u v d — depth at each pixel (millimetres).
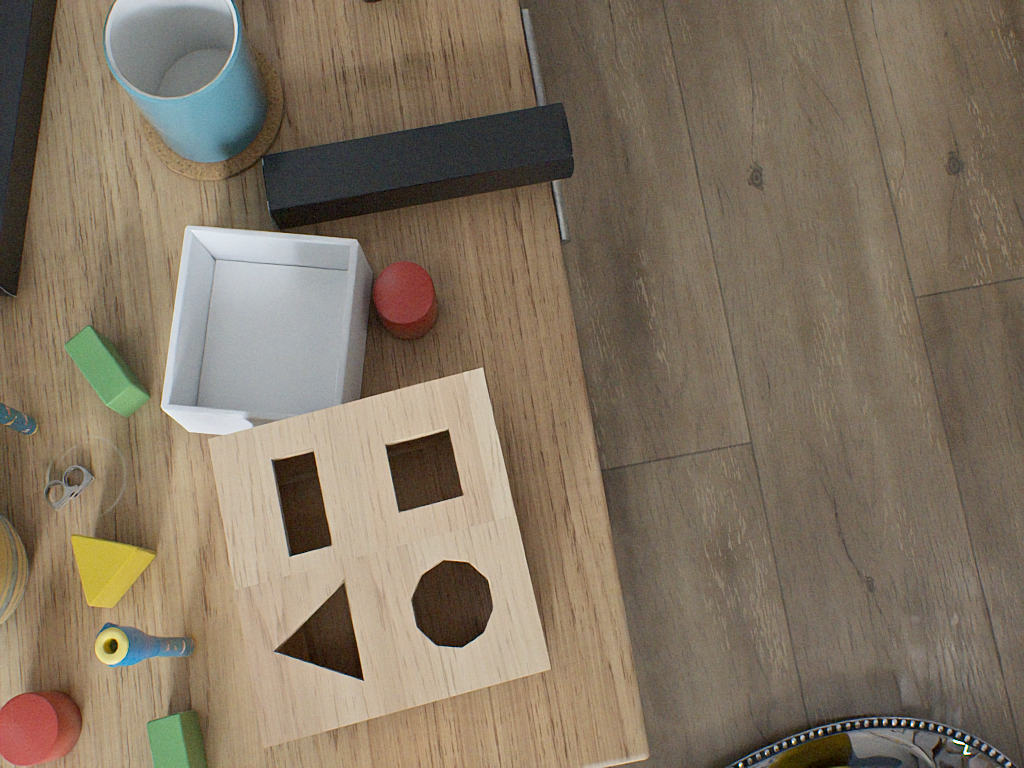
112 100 806
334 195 755
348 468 633
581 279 1218
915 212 1233
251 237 721
